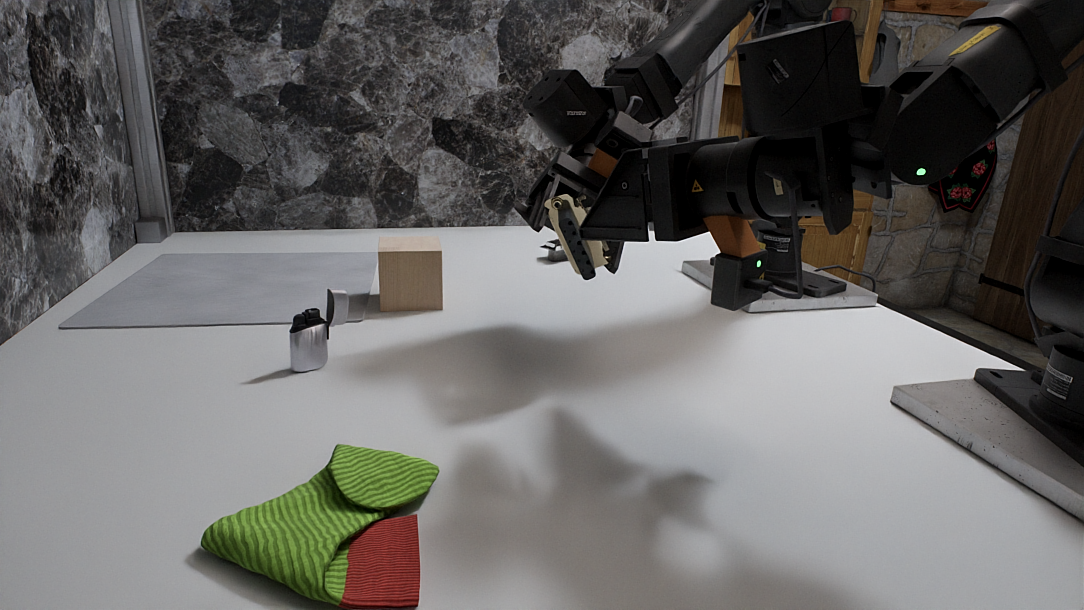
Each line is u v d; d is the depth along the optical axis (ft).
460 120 3.925
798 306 2.792
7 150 2.259
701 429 1.802
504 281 3.053
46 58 2.565
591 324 2.553
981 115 1.414
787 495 1.523
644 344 2.376
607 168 2.251
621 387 2.034
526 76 3.938
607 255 2.181
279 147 3.727
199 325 2.386
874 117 1.375
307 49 3.604
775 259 2.976
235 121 3.629
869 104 1.407
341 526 1.297
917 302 12.418
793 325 2.623
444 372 2.091
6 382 1.915
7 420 1.712
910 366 2.269
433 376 2.061
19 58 2.362
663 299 2.882
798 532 1.396
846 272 9.876
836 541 1.372
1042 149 10.546
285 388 1.946
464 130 3.950
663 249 3.755
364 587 1.178
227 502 1.424
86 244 2.859
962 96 1.398
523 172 4.120
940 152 1.434
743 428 1.816
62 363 2.051
